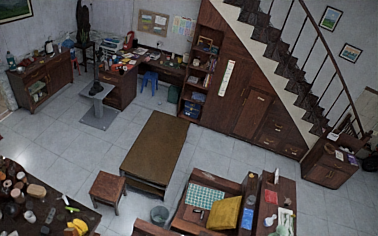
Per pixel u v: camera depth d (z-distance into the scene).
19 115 3.319
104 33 4.334
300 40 3.275
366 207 3.204
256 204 2.200
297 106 3.093
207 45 3.189
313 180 3.348
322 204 3.127
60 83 3.870
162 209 2.514
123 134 3.495
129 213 2.559
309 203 3.110
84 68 4.747
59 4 3.455
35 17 3.079
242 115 3.540
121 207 2.594
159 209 2.521
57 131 3.255
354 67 3.178
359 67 3.144
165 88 4.674
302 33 3.191
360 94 3.408
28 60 3.222
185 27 3.792
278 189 2.234
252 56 2.887
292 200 2.151
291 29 3.219
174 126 3.197
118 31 4.218
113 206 2.349
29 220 1.635
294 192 2.235
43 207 1.835
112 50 4.116
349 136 3.035
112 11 3.961
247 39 2.761
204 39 3.247
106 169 2.954
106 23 4.170
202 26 3.125
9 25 2.702
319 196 3.242
